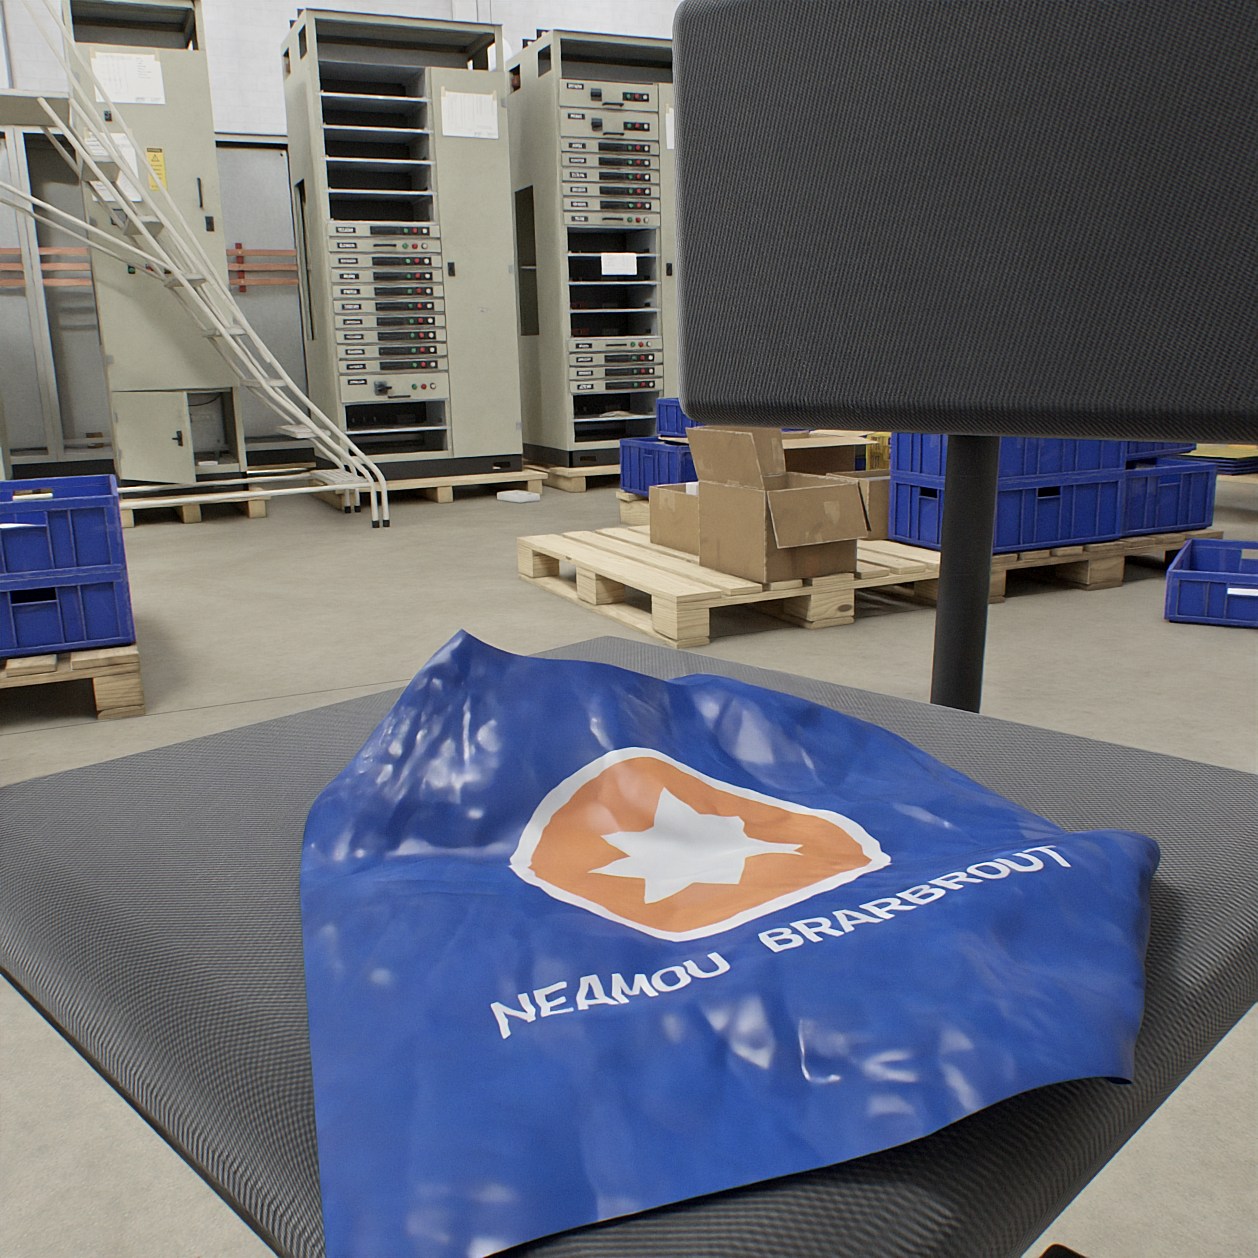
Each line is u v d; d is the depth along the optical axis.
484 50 6.507
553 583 4.038
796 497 3.295
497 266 6.450
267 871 0.416
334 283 6.138
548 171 6.625
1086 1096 0.304
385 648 3.305
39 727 2.675
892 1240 0.249
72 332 7.804
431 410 6.770
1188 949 0.359
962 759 0.508
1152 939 0.358
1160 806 0.452
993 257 0.562
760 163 0.647
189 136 5.717
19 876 0.427
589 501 6.337
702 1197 0.252
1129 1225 1.094
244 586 4.251
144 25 6.034
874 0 0.582
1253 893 0.394
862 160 0.602
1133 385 0.527
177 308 5.843
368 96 6.029
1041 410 0.560
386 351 6.258
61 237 7.672
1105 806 0.454
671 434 5.405
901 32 0.575
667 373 6.985
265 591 4.150
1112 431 0.543
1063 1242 1.076
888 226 0.599
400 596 4.003
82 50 5.469
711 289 0.686
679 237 0.699
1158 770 0.489
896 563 3.557
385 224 6.297
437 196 6.268
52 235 7.649
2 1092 1.340
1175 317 0.510
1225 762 2.260
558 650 0.710
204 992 0.341
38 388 7.363
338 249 6.098
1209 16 0.480
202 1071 0.317
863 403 0.628
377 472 5.532
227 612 3.826
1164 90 0.497
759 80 0.638
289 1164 0.283
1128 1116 0.319
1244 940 0.379
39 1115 1.297
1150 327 0.518
